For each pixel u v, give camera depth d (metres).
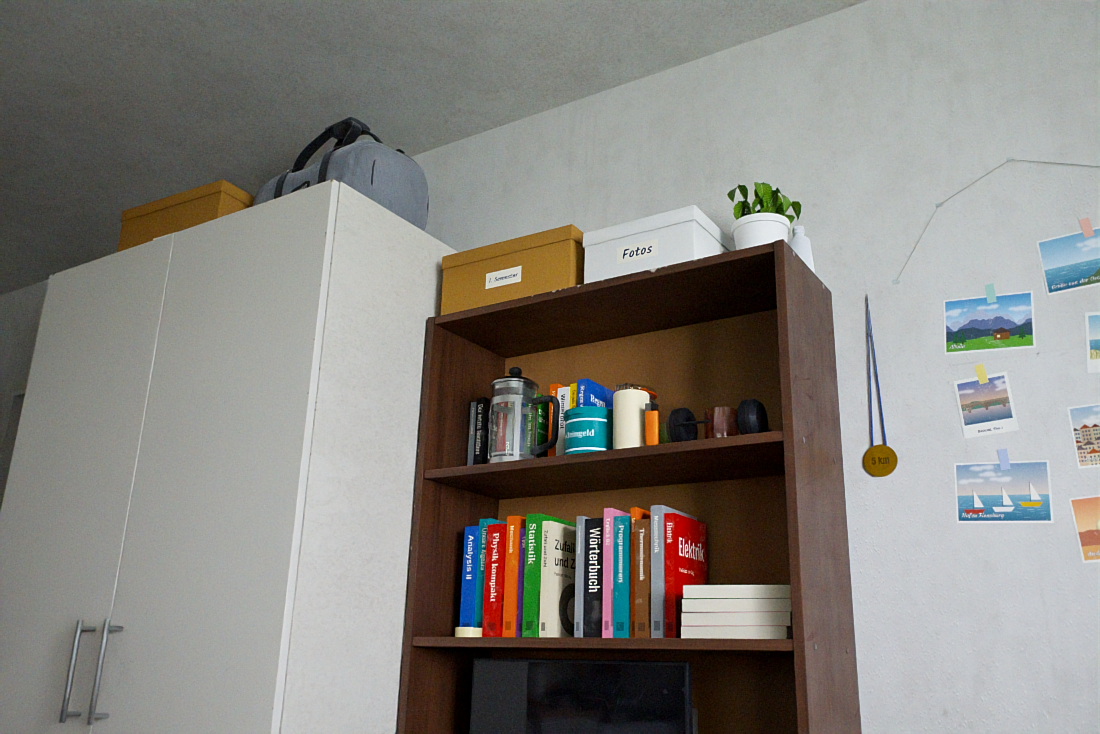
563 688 1.728
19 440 2.270
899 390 1.756
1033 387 1.634
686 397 1.971
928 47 1.913
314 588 1.697
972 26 1.875
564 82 2.325
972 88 1.840
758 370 1.899
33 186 2.918
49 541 2.084
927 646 1.613
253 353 1.878
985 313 1.710
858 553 1.716
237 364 1.896
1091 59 1.733
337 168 2.157
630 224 1.844
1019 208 1.729
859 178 1.916
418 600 1.883
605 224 2.237
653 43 2.173
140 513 1.934
